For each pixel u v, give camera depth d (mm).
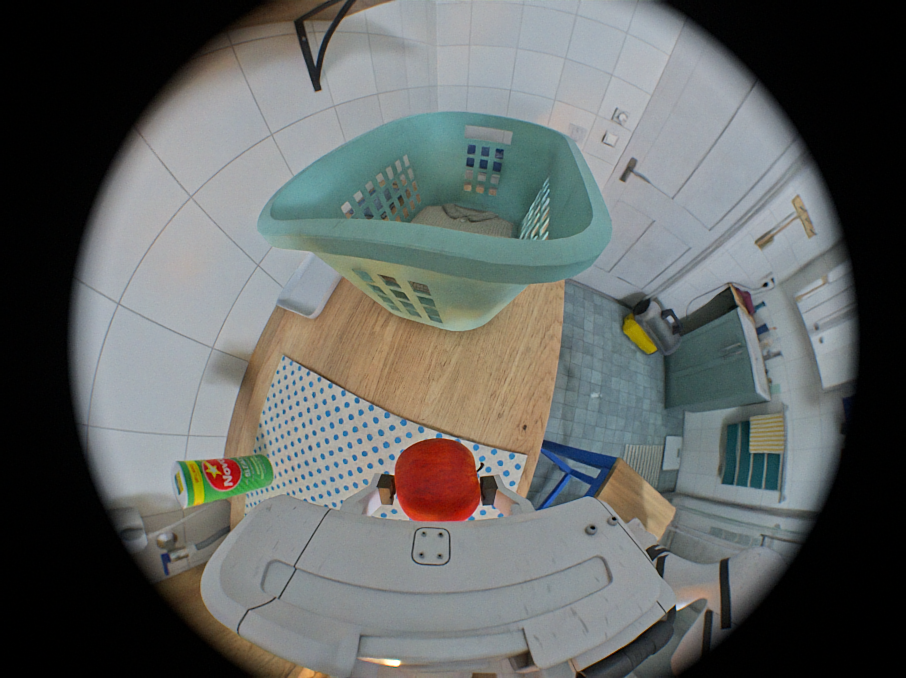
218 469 118
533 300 360
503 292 169
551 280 102
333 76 144
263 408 260
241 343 269
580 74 257
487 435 277
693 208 511
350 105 242
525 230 337
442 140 316
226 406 235
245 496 188
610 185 665
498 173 370
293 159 221
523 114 513
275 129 142
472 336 331
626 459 1005
